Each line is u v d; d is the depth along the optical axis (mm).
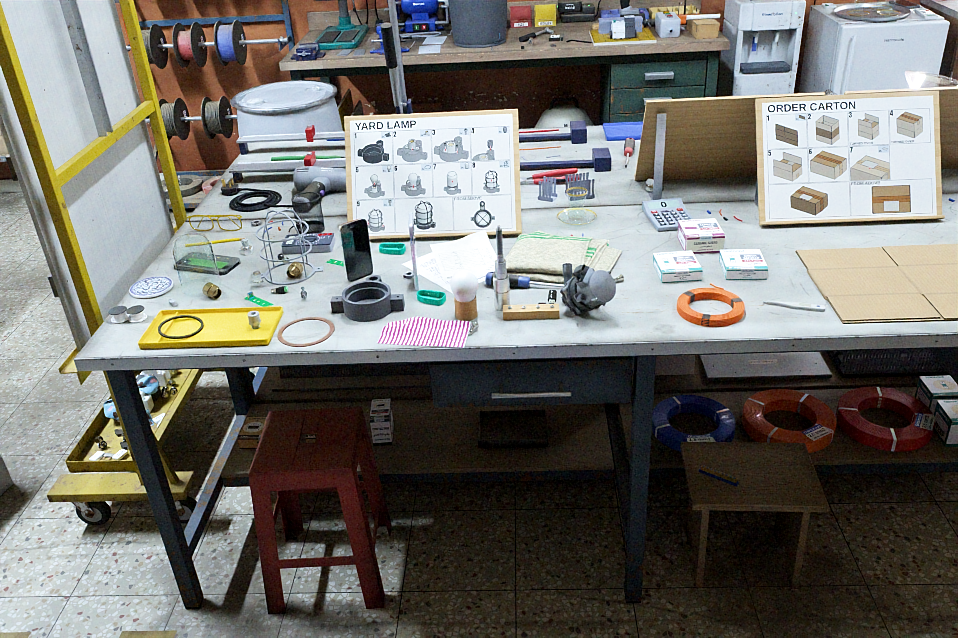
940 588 2149
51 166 1955
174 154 4858
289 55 3987
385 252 2119
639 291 1887
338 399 2678
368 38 4218
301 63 3879
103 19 2346
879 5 4112
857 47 3915
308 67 3887
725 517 2404
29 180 1968
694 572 2208
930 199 2113
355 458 2055
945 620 2065
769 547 2298
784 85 4211
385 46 2177
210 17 4448
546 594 2200
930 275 1865
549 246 2037
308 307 1905
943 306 1749
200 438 2850
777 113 2131
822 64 4152
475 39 3891
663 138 2217
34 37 2008
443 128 2176
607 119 4087
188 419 2947
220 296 1973
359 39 4105
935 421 2374
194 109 4721
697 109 2193
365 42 4142
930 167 2113
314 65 3882
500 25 3899
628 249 2072
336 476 2000
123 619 2203
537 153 2699
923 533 2312
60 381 3200
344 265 1974
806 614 2102
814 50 4257
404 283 1980
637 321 1777
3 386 3191
